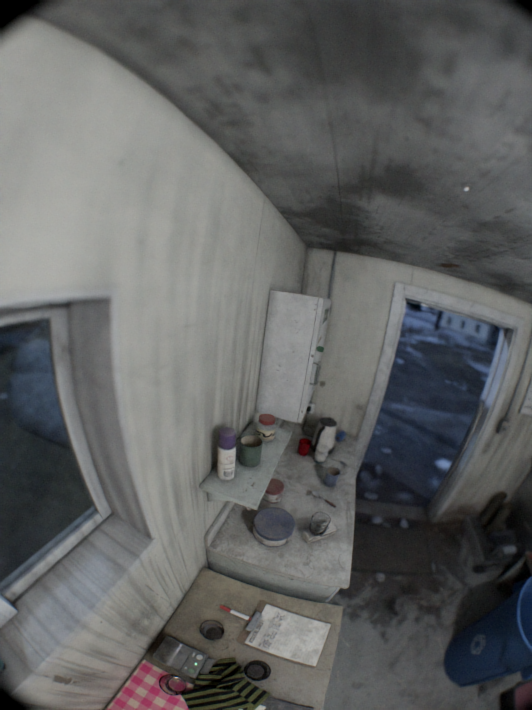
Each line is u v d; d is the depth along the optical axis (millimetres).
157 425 467
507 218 391
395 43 87
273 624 576
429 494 2248
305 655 438
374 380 1704
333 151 398
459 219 538
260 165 508
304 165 485
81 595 237
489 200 362
